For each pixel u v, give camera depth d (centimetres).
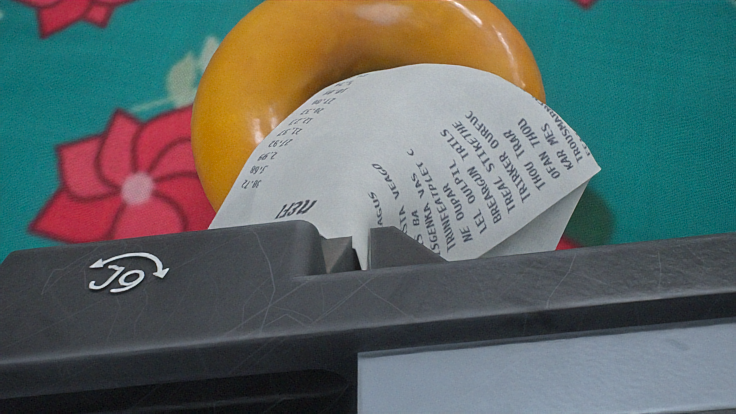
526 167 13.7
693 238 5.2
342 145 12.5
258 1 20.0
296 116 15.2
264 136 15.2
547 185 13.8
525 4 18.9
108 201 18.0
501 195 13.5
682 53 17.8
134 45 19.9
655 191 16.5
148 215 17.7
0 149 19.0
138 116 18.9
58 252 6.2
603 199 16.5
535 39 18.4
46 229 17.9
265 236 6.0
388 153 12.3
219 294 5.3
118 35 20.1
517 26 18.6
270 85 15.8
